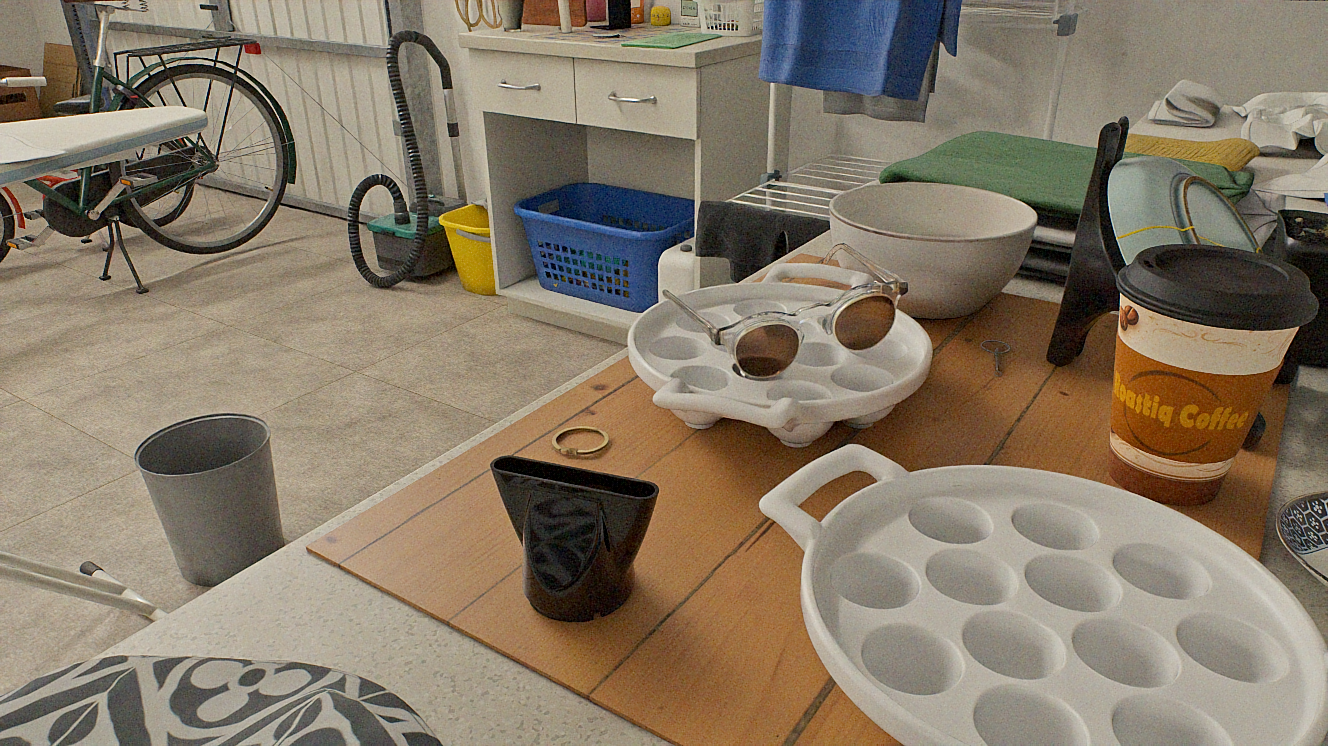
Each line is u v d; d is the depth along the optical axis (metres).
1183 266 0.453
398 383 2.627
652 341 0.585
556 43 2.463
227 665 0.372
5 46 4.932
